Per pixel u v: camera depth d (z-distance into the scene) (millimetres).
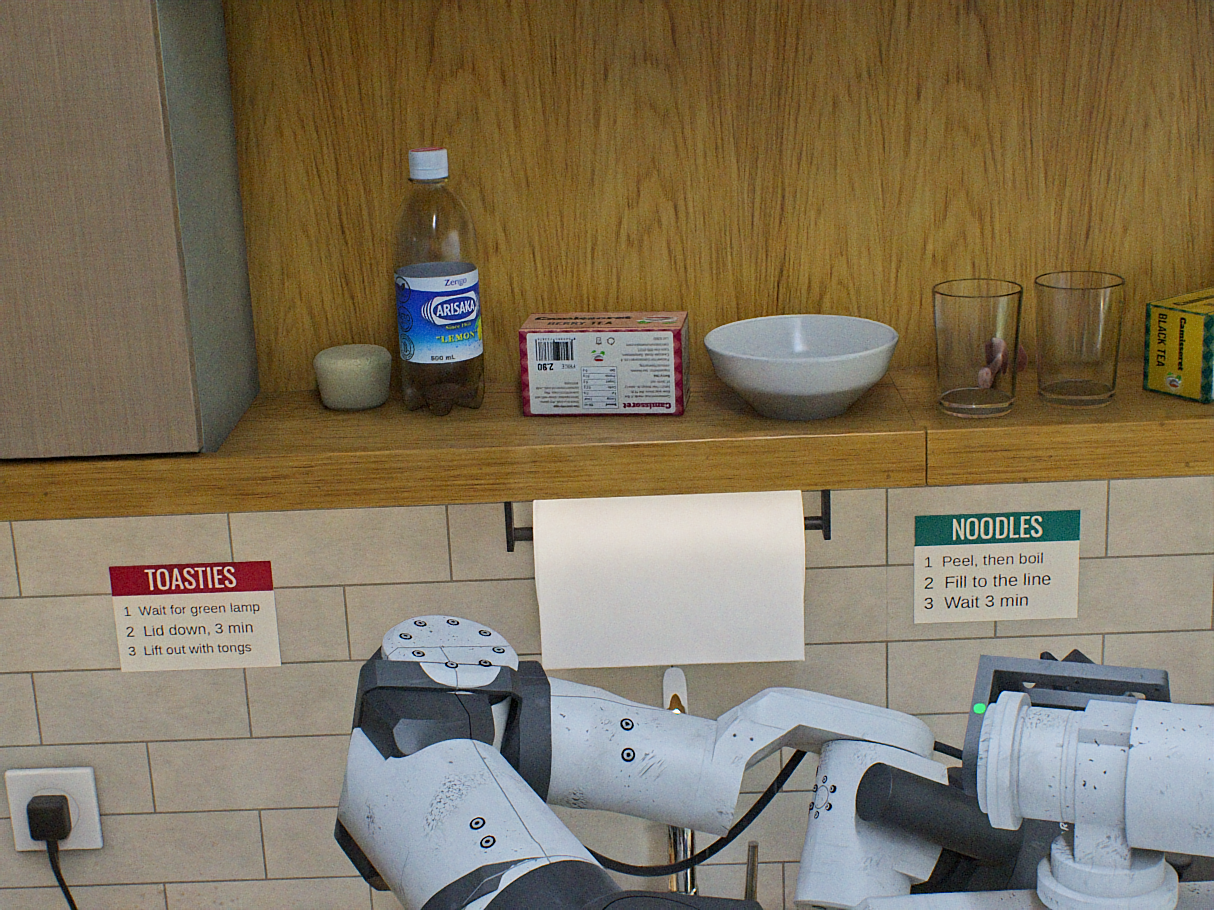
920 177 1658
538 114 1646
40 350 1456
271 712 1800
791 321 1648
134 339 1453
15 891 1858
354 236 1678
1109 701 903
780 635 1605
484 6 1620
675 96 1640
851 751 1111
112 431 1474
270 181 1665
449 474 1481
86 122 1406
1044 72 1631
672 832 1489
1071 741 857
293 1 1621
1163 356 1571
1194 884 932
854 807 1097
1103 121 1642
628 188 1663
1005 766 857
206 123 1545
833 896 1080
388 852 987
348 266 1686
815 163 1655
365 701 1038
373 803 1005
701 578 1591
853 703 1119
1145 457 1471
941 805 1068
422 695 1042
